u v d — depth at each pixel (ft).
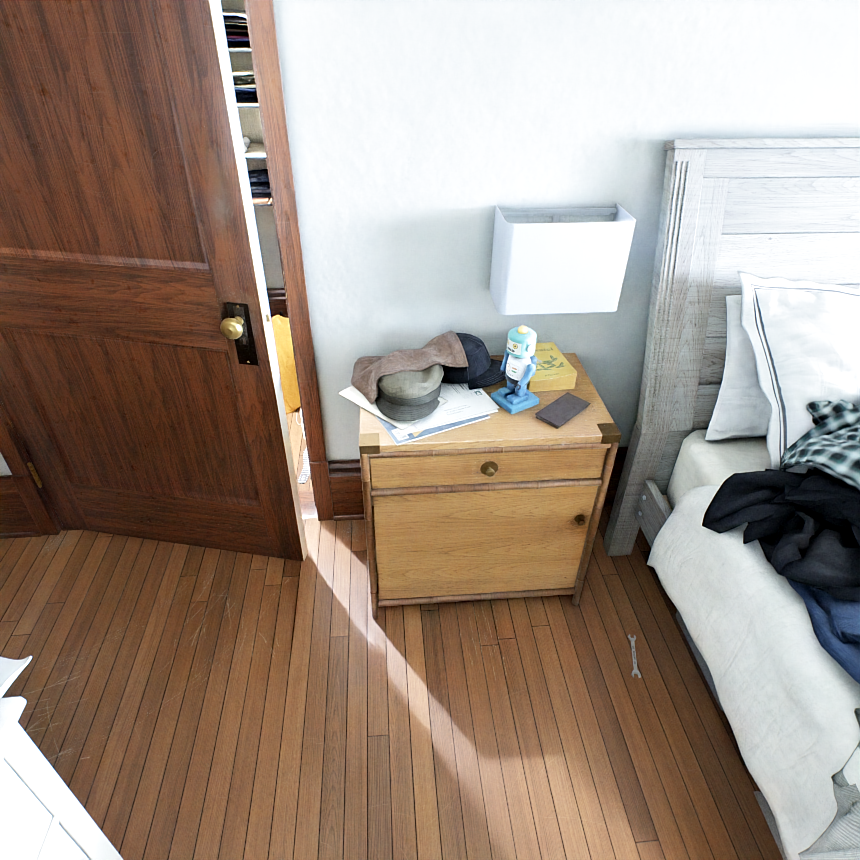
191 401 5.747
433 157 5.091
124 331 5.339
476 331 6.109
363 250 5.512
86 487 6.690
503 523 5.636
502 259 5.186
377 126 4.913
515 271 5.201
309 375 6.172
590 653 5.971
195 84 4.034
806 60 4.899
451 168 5.156
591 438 5.075
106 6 3.888
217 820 4.749
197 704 5.503
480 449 5.038
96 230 4.848
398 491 5.240
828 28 4.776
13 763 2.627
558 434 5.068
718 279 5.486
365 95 4.773
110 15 3.915
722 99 5.018
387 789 4.946
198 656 5.891
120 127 4.330
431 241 5.518
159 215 4.680
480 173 5.201
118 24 3.938
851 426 4.607
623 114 5.020
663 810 4.846
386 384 5.160
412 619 6.262
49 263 5.054
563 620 6.275
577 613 6.347
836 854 3.175
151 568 6.758
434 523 5.557
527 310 5.433
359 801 4.871
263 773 5.034
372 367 5.472
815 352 4.868
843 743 3.370
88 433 6.241
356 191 5.200
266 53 4.498
